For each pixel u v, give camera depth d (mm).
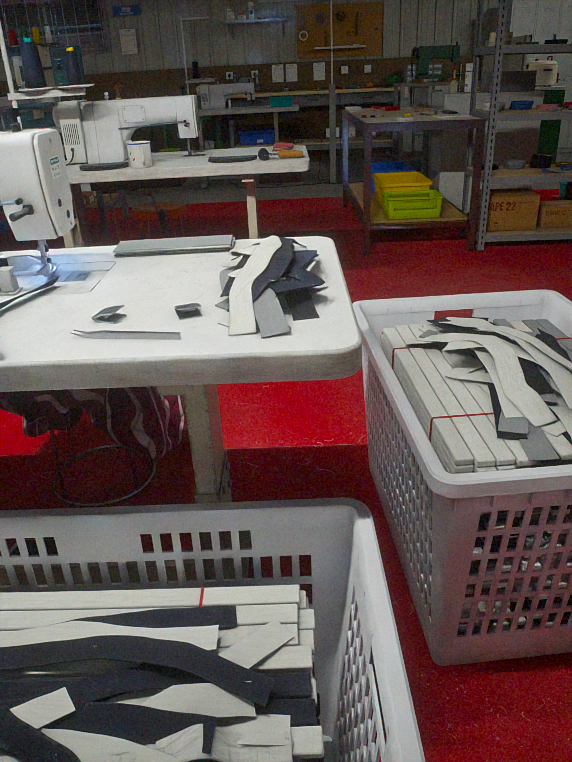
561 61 7178
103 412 1532
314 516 852
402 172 4314
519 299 1591
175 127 7977
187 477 1755
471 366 1289
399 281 3256
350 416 2020
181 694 652
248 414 2064
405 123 3395
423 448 964
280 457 1825
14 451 1920
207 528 859
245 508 852
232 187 6236
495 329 1273
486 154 3463
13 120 889
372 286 3202
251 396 2177
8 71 2127
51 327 808
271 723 660
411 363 1328
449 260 3565
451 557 994
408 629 1241
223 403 2140
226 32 7558
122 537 866
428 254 3696
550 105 3554
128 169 2225
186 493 1688
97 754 602
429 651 1190
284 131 7992
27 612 822
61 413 1444
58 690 651
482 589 1142
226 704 659
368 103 7282
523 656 1162
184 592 845
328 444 1876
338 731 955
